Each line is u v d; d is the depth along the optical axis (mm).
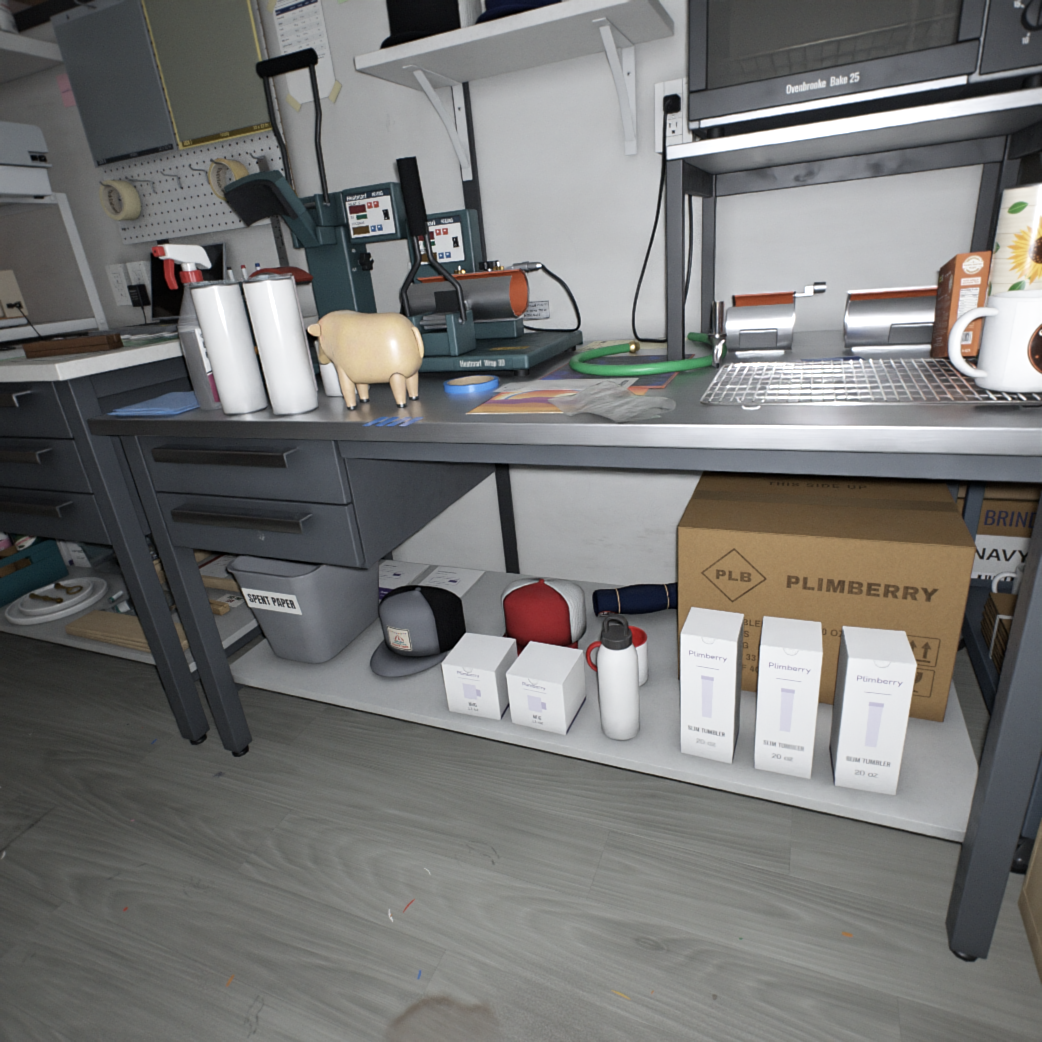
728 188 1273
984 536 1652
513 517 1813
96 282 2090
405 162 1079
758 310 1096
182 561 1308
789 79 880
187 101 1667
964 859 900
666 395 915
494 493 1811
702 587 1186
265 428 1025
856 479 1286
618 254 1443
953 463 707
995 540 1646
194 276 1088
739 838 1168
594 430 813
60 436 1284
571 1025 913
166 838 1293
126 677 1850
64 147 1929
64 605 1815
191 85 1646
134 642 1590
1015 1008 881
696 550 1163
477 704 1228
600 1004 935
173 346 1374
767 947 987
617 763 1111
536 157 1432
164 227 1872
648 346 1354
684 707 1064
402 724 1547
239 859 1229
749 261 1349
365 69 1255
